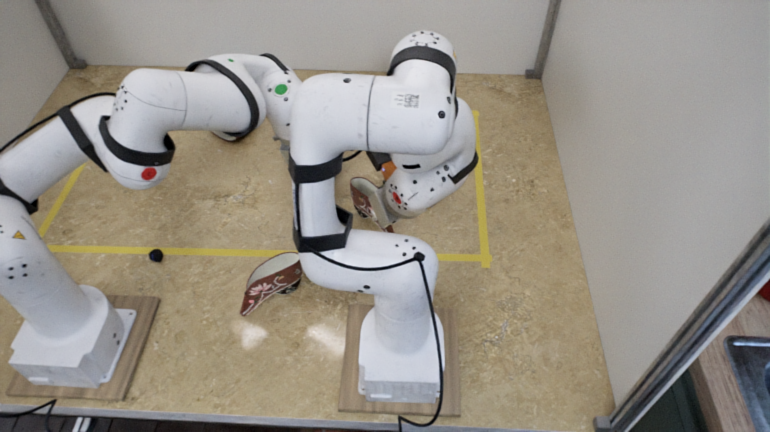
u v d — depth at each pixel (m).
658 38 0.736
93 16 1.332
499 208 1.101
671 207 0.684
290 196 1.128
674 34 0.692
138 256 1.032
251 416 0.835
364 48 1.360
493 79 1.381
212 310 0.954
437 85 0.562
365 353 0.804
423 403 0.832
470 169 0.804
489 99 1.329
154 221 1.087
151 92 0.682
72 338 0.822
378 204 0.897
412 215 0.848
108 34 1.368
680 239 0.659
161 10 1.311
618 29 0.879
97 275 1.005
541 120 1.276
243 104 0.772
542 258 1.020
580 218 1.036
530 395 0.850
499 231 1.063
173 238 1.059
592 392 0.853
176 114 0.710
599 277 0.926
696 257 0.622
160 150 0.737
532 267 1.007
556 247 1.036
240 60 0.817
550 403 0.842
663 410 1.042
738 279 0.510
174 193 1.136
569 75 1.138
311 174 0.598
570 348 0.901
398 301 0.690
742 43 0.550
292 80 0.849
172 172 1.177
